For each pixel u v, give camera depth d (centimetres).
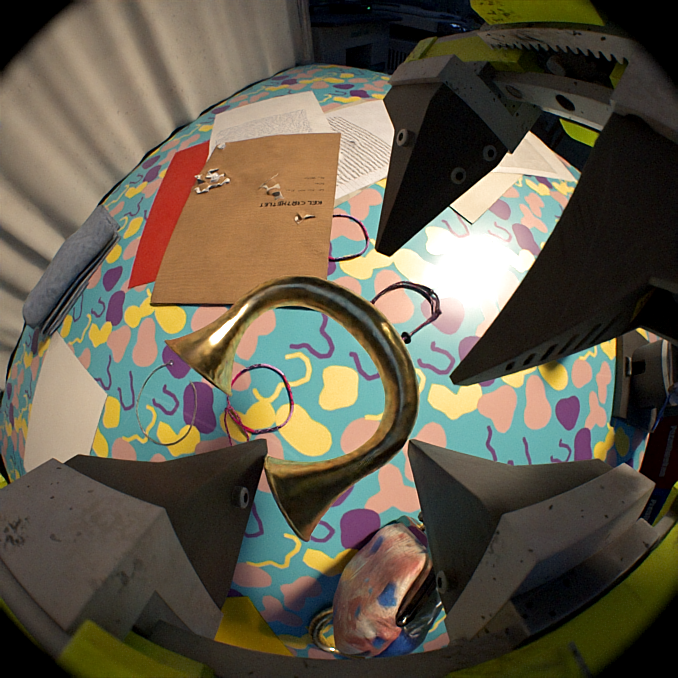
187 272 26.5
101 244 26.7
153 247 28.5
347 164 30.4
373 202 28.5
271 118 35.4
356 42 54.2
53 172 20.0
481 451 20.9
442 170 6.7
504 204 28.4
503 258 26.1
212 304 25.8
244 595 17.5
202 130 36.5
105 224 26.1
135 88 22.5
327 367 23.7
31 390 24.1
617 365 21.4
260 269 26.0
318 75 41.7
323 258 25.7
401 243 8.6
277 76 42.9
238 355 24.3
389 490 20.6
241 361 24.1
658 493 41.4
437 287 25.3
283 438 22.2
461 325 24.2
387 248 8.7
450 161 6.4
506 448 20.8
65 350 25.3
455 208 27.8
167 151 35.5
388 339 9.9
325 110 35.4
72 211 28.4
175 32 17.9
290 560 18.9
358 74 41.3
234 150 32.3
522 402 21.8
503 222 27.5
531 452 20.4
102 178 31.1
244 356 24.2
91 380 24.0
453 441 21.4
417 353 23.7
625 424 19.4
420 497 6.9
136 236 29.6
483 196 28.4
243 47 31.6
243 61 35.4
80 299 27.6
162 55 20.4
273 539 19.6
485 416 21.8
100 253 27.9
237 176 30.2
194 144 35.1
